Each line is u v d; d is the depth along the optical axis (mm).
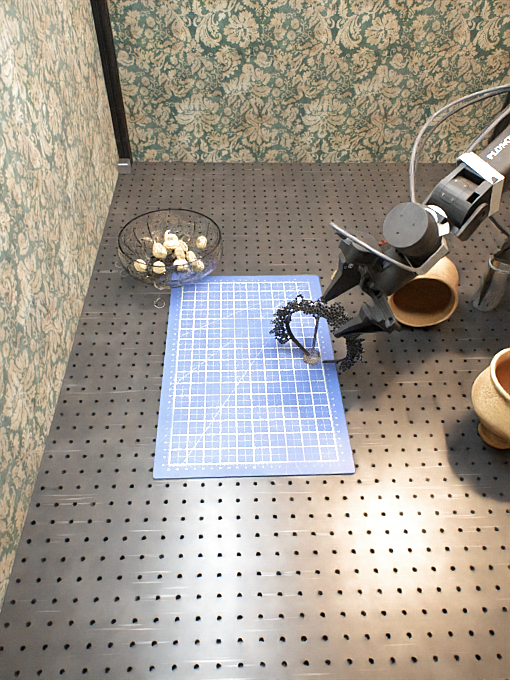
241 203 1255
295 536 722
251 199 1268
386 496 752
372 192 1301
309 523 722
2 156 658
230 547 698
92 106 1088
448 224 697
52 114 844
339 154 1380
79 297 982
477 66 1227
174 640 622
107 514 725
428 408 859
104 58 1159
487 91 745
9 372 672
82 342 940
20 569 673
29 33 750
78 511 727
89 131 1063
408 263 737
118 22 1134
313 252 1132
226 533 710
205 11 1124
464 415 851
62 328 882
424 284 1018
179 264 1037
